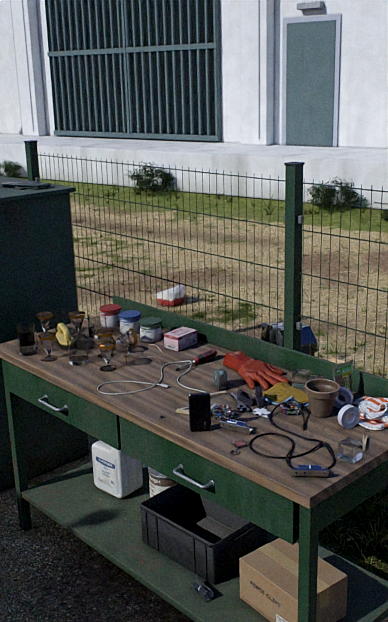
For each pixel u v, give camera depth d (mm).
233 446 2256
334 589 2451
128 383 2738
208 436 2322
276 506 2097
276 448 2237
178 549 2794
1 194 3474
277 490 2058
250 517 2189
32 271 3599
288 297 3475
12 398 3213
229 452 2221
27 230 3536
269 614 2504
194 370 2843
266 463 2153
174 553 2818
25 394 3057
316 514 2049
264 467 2131
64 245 3696
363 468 2136
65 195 3643
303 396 2569
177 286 6673
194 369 2852
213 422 2414
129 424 2547
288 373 2791
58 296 3731
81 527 3062
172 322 3270
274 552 2608
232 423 2341
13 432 3254
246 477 2141
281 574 2493
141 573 2769
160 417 2454
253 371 2730
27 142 4817
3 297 3518
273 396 2574
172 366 2887
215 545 2648
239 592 2654
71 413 2818
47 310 3702
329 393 2373
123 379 2776
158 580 2729
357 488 2246
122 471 3209
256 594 2541
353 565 2783
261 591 2514
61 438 3920
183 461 2369
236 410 2496
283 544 2651
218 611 2563
